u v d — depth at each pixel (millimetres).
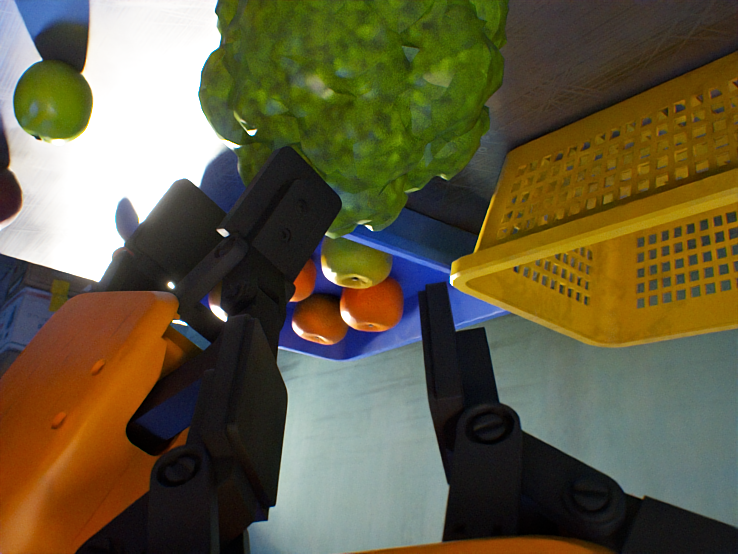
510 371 784
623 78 424
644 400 643
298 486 1062
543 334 761
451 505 127
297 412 1124
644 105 424
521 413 754
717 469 573
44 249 775
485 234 479
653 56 404
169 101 491
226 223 238
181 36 427
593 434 676
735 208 512
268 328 211
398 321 738
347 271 614
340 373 1057
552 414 721
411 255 572
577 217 422
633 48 400
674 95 410
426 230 603
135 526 145
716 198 347
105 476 205
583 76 426
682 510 125
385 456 917
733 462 565
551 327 547
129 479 209
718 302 513
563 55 411
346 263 609
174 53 442
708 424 589
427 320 165
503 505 125
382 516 888
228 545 157
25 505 196
